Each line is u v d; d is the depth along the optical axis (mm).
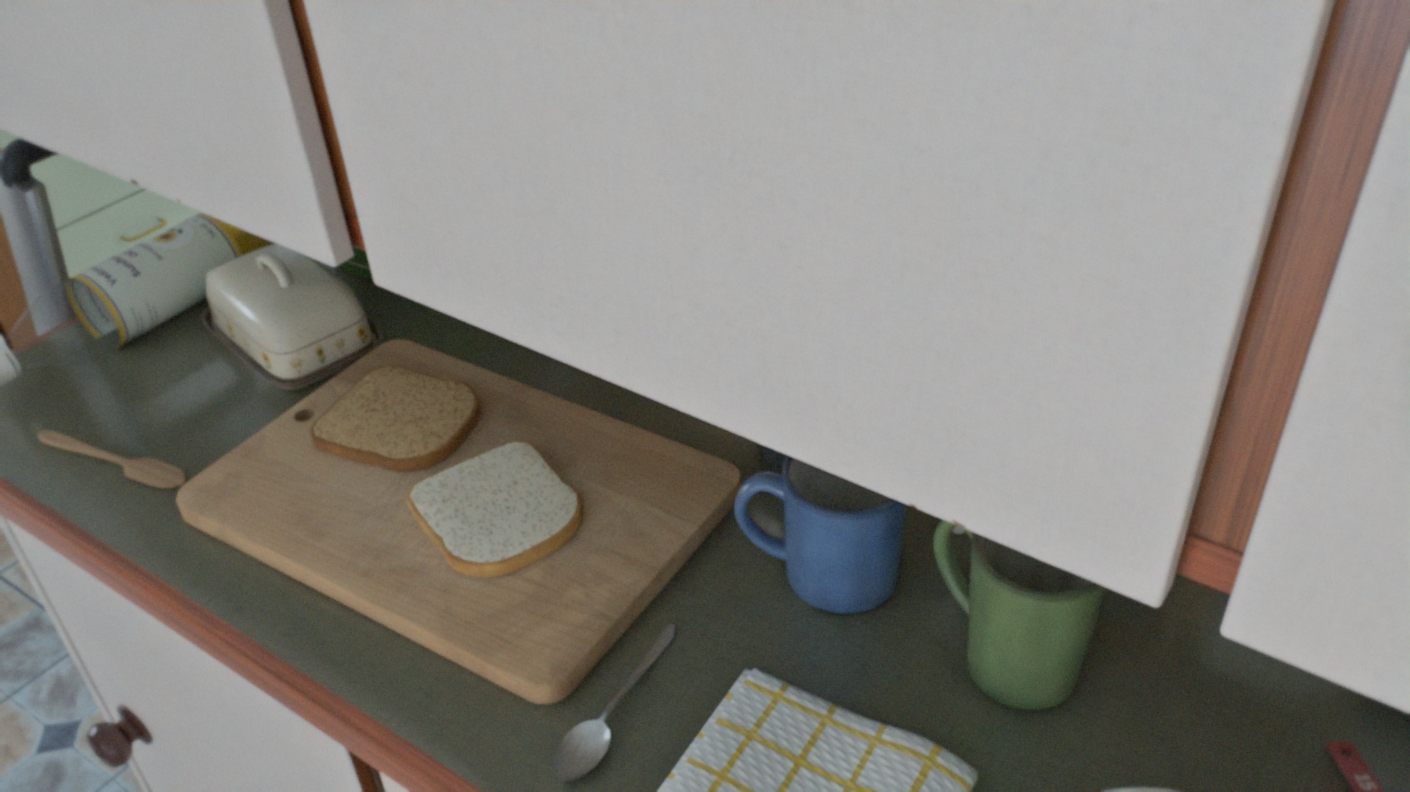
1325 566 433
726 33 463
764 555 861
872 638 798
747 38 459
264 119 681
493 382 1001
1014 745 729
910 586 832
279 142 684
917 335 486
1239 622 469
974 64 410
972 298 461
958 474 513
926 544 863
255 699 959
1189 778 708
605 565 832
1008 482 499
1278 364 426
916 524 879
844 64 440
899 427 519
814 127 462
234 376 1056
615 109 518
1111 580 495
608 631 788
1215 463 462
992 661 730
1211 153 379
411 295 688
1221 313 405
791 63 453
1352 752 713
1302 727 732
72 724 2074
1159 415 440
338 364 1039
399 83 594
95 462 972
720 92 480
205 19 662
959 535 869
